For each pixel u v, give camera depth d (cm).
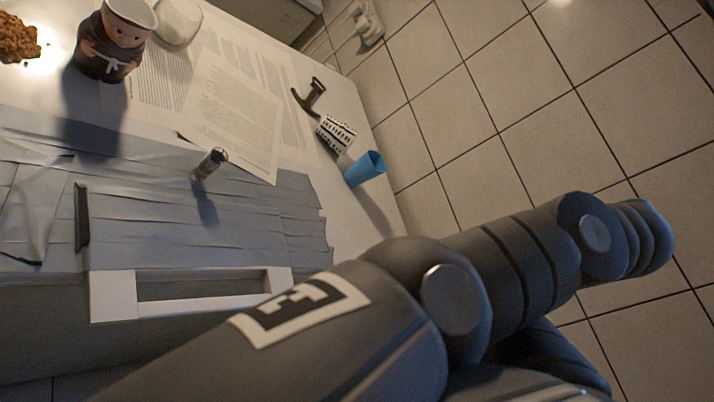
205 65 84.8
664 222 11.4
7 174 49.4
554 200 10.1
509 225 9.0
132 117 66.2
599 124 91.5
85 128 59.2
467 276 7.5
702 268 77.7
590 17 95.0
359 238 98.2
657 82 85.4
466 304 7.2
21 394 105.4
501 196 104.1
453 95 116.0
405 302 6.7
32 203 49.9
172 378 5.2
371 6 136.0
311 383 5.1
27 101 55.1
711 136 78.9
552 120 98.1
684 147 81.4
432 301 7.0
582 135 93.5
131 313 52.3
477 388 6.6
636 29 88.9
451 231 112.0
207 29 90.8
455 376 6.9
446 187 114.3
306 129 102.3
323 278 7.2
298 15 147.5
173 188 65.8
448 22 119.6
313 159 98.7
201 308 59.7
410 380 5.8
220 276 68.0
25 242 47.6
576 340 90.0
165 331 96.4
